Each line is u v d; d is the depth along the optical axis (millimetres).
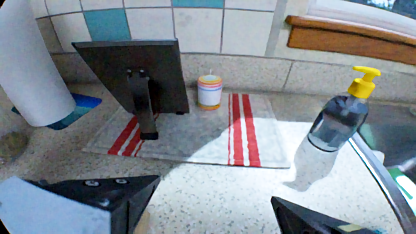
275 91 440
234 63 391
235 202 202
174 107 317
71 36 364
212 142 280
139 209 78
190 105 368
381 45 340
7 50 187
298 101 409
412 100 429
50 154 241
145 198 83
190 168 241
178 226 176
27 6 193
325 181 228
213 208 195
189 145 272
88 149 253
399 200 194
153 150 260
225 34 358
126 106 307
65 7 315
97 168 230
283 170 243
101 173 224
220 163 246
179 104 308
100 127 302
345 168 247
